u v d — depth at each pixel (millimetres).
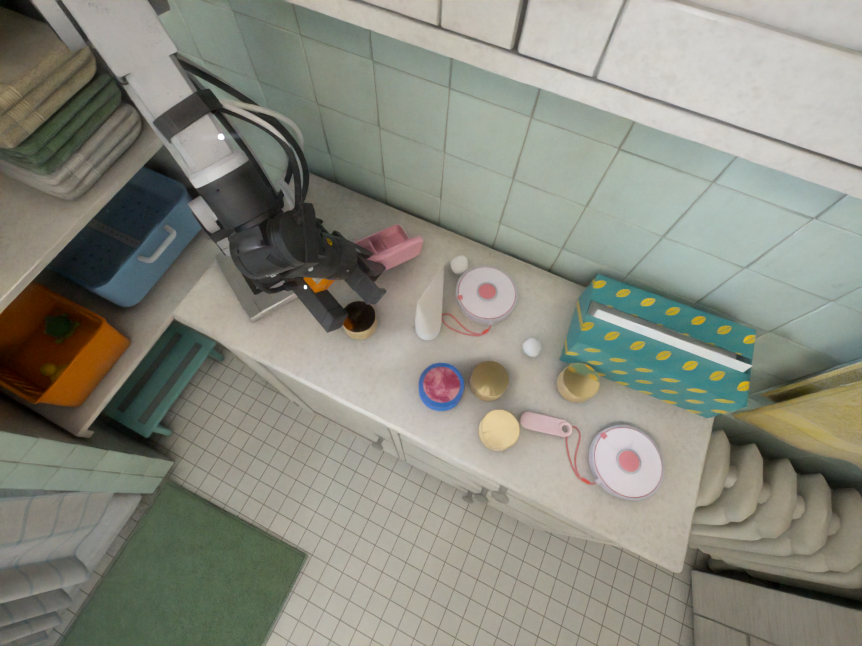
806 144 264
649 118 295
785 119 258
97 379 1062
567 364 680
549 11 266
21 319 1092
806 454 926
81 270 1164
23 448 874
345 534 1328
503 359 681
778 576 1058
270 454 1416
